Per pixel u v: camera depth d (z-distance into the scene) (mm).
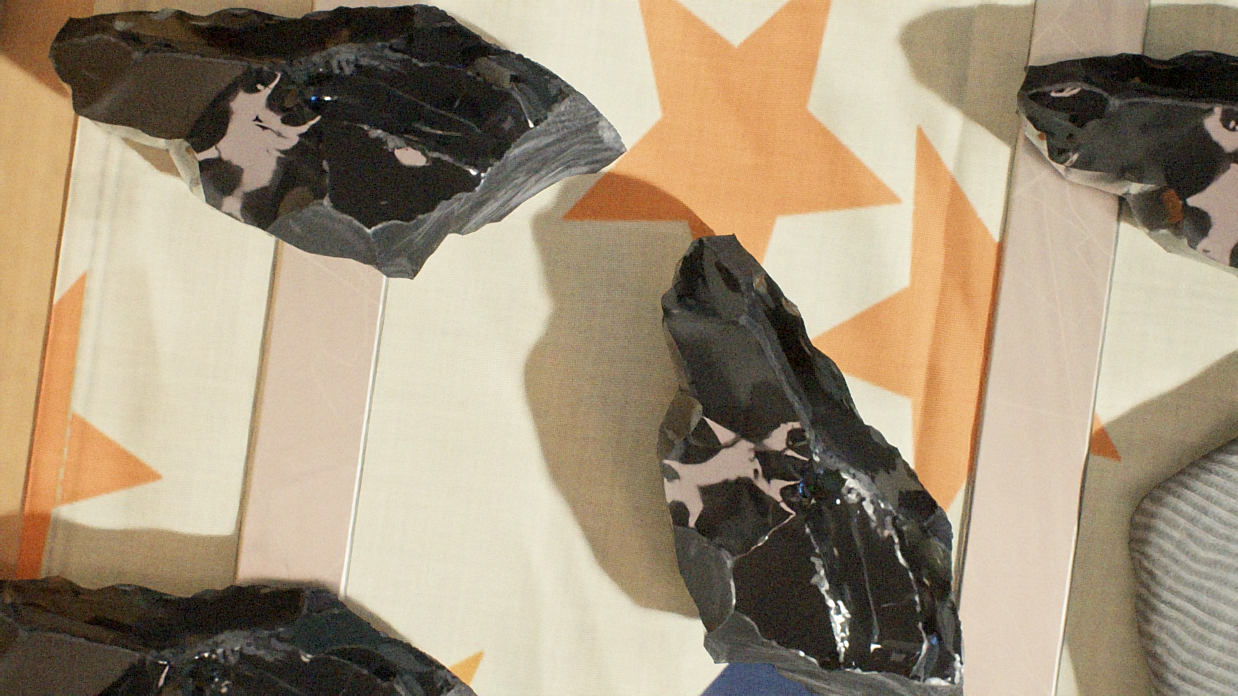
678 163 461
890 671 447
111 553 461
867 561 444
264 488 459
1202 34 461
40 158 462
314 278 460
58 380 461
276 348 460
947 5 461
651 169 461
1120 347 461
